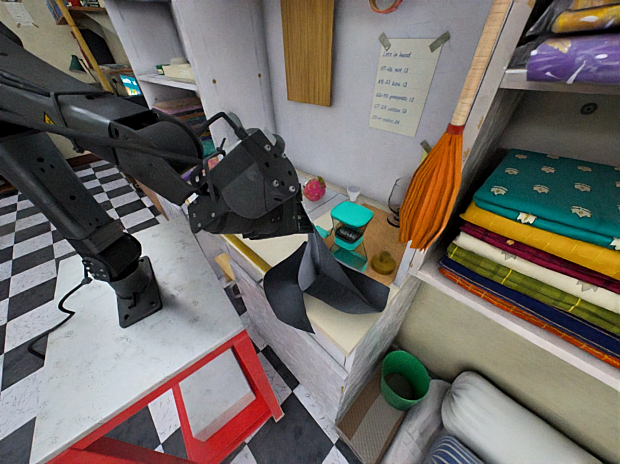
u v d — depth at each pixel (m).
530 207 0.297
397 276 0.513
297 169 1.051
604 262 0.267
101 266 0.395
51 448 0.306
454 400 0.792
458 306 0.787
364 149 0.751
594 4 0.171
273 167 0.217
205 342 0.409
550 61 0.190
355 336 0.445
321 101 0.740
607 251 0.267
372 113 0.671
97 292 0.505
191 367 0.400
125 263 0.428
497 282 0.367
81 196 0.353
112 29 1.943
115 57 2.422
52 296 1.490
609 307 0.290
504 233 0.329
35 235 2.010
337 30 0.632
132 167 0.225
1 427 0.969
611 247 0.261
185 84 0.837
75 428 0.322
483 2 0.420
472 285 0.408
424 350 1.033
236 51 0.779
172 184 0.225
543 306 0.336
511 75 0.245
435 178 0.298
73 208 0.345
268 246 0.655
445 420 0.785
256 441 0.903
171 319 0.447
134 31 1.141
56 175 0.322
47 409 0.341
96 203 0.377
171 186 0.228
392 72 0.582
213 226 0.255
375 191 0.799
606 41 0.170
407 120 0.610
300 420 0.948
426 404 0.903
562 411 0.696
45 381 0.370
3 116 0.127
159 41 1.222
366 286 0.518
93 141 0.151
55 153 0.318
